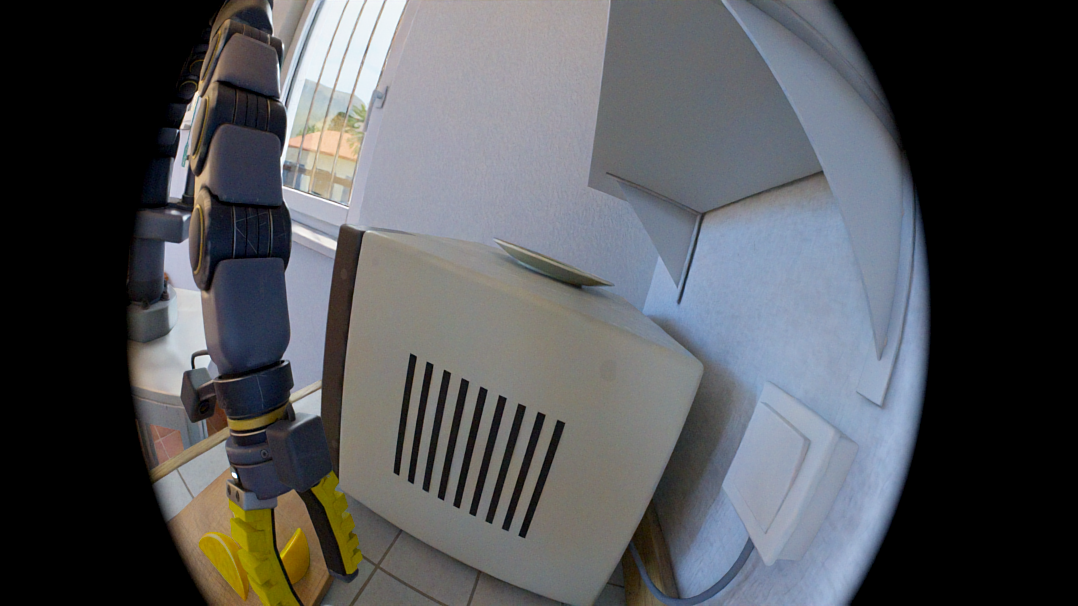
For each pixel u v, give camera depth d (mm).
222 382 100
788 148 189
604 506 245
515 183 765
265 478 107
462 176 785
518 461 252
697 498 279
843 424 128
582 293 380
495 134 757
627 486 239
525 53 714
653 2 133
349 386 273
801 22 80
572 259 767
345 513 166
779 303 233
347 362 270
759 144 211
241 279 105
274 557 105
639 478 236
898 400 84
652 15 143
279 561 108
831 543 103
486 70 737
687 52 160
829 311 165
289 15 827
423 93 772
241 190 103
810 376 173
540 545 260
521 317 236
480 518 267
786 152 195
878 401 96
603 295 481
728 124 212
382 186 826
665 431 228
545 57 708
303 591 176
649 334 255
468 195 789
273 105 122
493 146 762
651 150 340
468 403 252
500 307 237
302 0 846
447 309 245
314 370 956
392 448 273
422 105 777
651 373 224
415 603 234
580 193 743
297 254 911
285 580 107
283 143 132
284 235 129
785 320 220
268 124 119
